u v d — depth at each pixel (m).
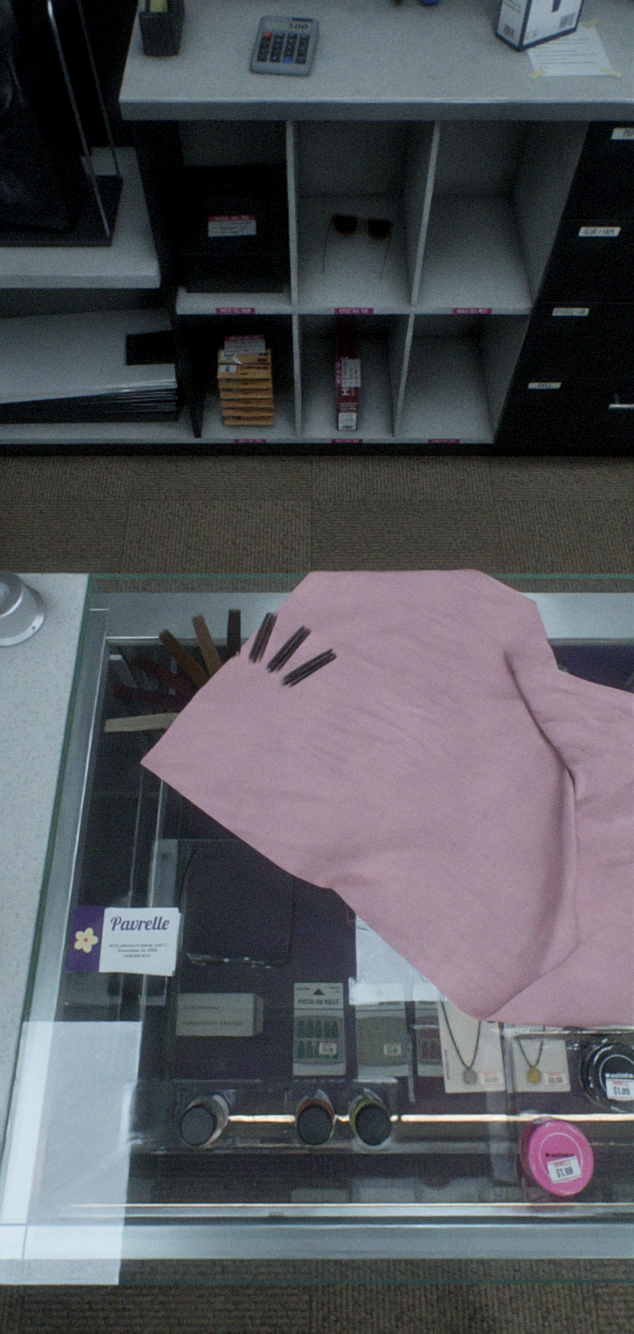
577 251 1.412
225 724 0.679
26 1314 1.232
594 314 1.539
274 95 1.164
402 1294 1.244
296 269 1.471
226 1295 1.243
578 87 1.175
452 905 0.618
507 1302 1.239
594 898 0.621
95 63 1.470
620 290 1.488
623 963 0.598
